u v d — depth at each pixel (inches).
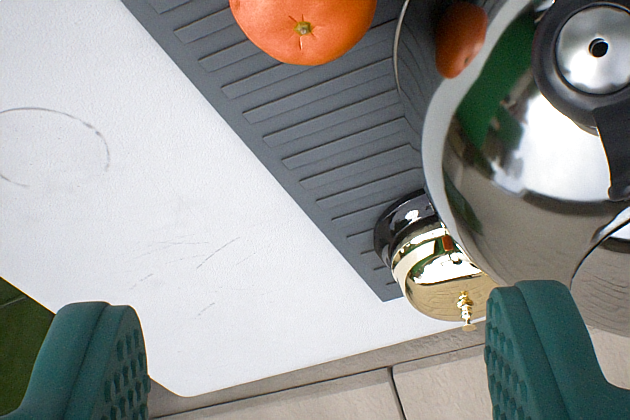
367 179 16.60
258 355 22.35
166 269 19.01
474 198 11.43
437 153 11.83
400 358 26.15
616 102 8.03
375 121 15.31
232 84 14.37
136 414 4.75
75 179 16.44
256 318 20.84
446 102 11.38
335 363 26.91
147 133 15.50
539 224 10.82
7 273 18.92
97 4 13.13
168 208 17.27
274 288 19.79
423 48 12.08
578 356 4.12
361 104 14.87
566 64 8.15
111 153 15.89
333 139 15.65
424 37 12.10
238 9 11.69
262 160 16.03
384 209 17.27
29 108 14.86
